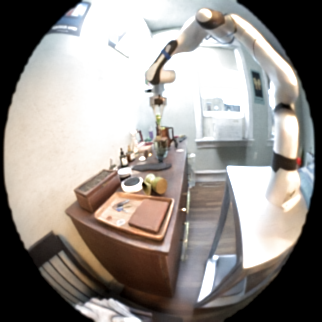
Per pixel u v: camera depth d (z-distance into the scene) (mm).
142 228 277
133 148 900
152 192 458
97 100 594
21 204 126
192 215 1406
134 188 464
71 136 433
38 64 136
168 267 278
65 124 392
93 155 586
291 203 148
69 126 416
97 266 461
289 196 159
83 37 343
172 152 915
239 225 223
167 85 1820
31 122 203
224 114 1781
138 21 986
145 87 1351
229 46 1270
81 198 354
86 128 529
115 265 385
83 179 505
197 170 2109
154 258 263
